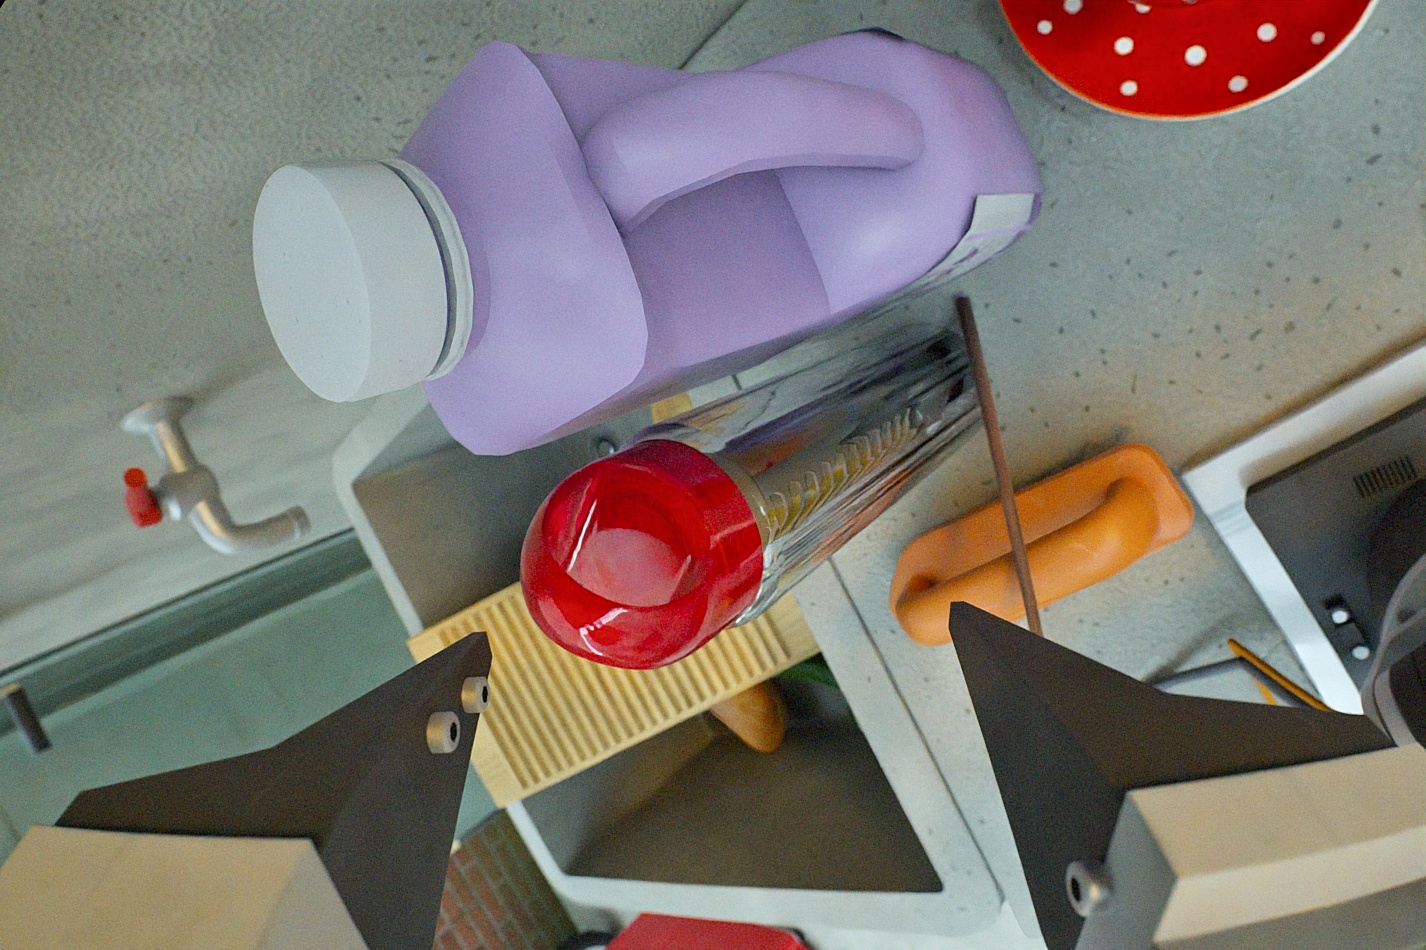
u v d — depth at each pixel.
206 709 1.785
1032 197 0.309
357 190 0.149
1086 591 0.381
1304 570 0.296
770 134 0.175
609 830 0.904
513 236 0.171
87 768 1.556
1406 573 0.226
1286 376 0.298
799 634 0.811
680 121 0.166
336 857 0.078
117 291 0.341
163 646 1.793
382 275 0.148
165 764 1.679
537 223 0.171
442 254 0.162
